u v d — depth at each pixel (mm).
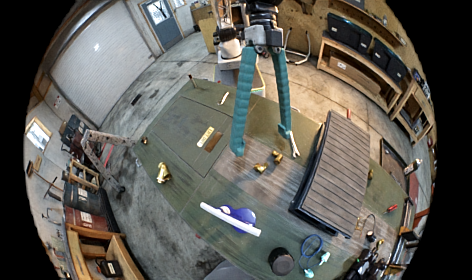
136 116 1901
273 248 367
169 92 1897
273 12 171
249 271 346
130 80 2819
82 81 1420
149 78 2537
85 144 733
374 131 869
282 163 491
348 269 219
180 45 3182
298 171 462
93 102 2021
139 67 2855
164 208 1086
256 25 185
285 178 464
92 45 1152
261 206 443
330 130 360
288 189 444
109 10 871
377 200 288
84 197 856
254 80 1129
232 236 418
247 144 560
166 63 2662
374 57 581
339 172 300
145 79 2612
